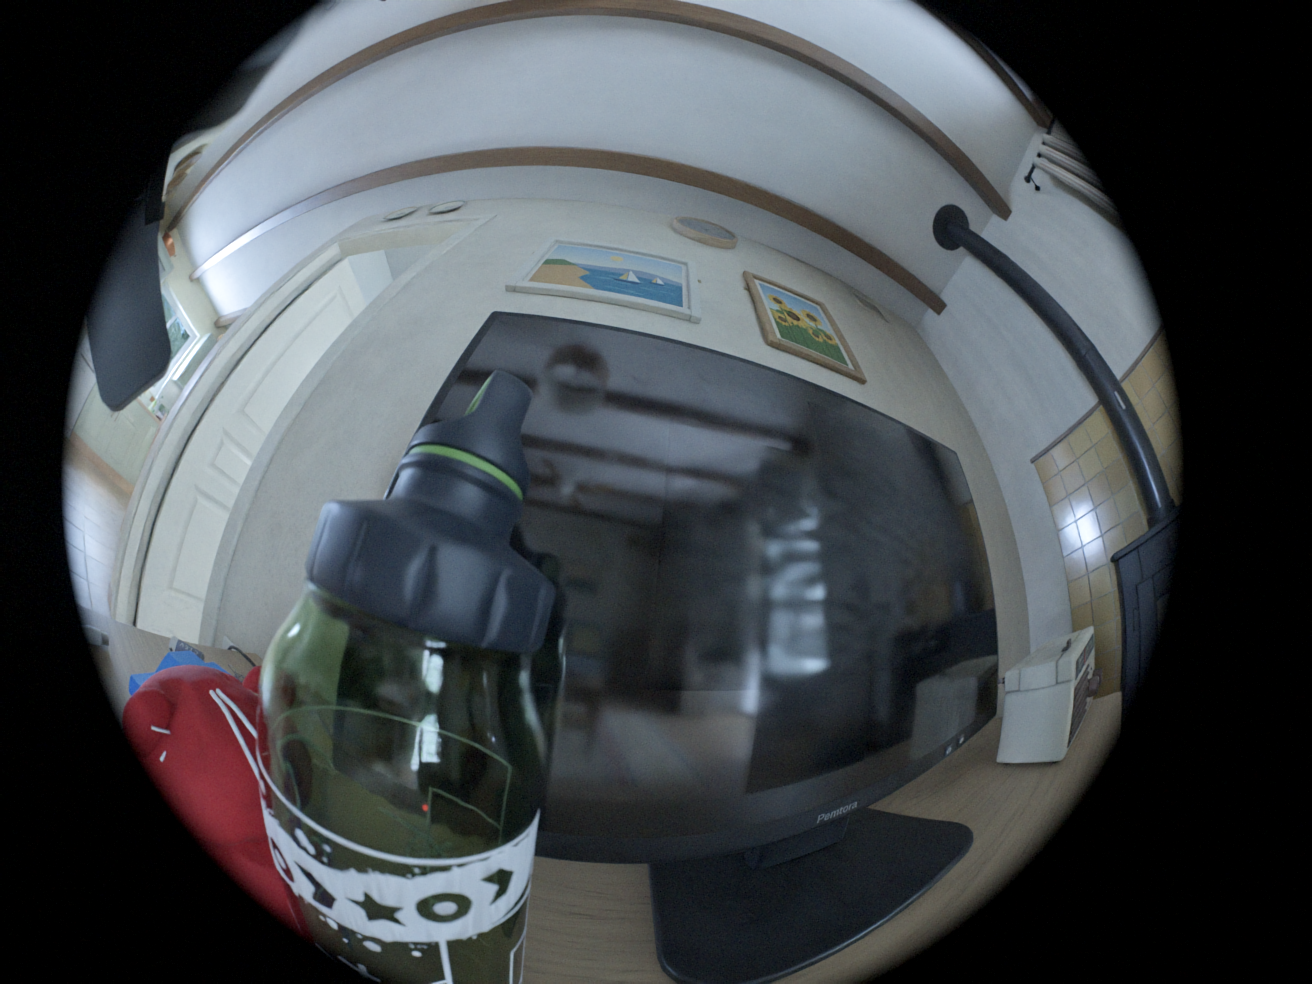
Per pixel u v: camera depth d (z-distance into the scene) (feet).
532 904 0.210
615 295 2.218
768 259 3.677
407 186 3.272
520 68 1.709
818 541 0.687
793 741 0.449
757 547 0.659
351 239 2.930
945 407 2.868
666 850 0.314
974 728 0.396
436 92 1.763
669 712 0.473
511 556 0.190
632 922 0.185
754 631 0.565
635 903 0.250
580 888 0.294
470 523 0.201
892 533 0.741
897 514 0.781
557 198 3.866
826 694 0.504
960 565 0.730
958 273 2.839
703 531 0.660
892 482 0.844
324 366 1.563
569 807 0.353
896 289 3.879
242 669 0.473
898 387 2.645
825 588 0.631
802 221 3.305
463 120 2.384
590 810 0.355
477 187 3.573
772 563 0.643
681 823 0.351
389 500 0.177
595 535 0.622
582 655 0.507
